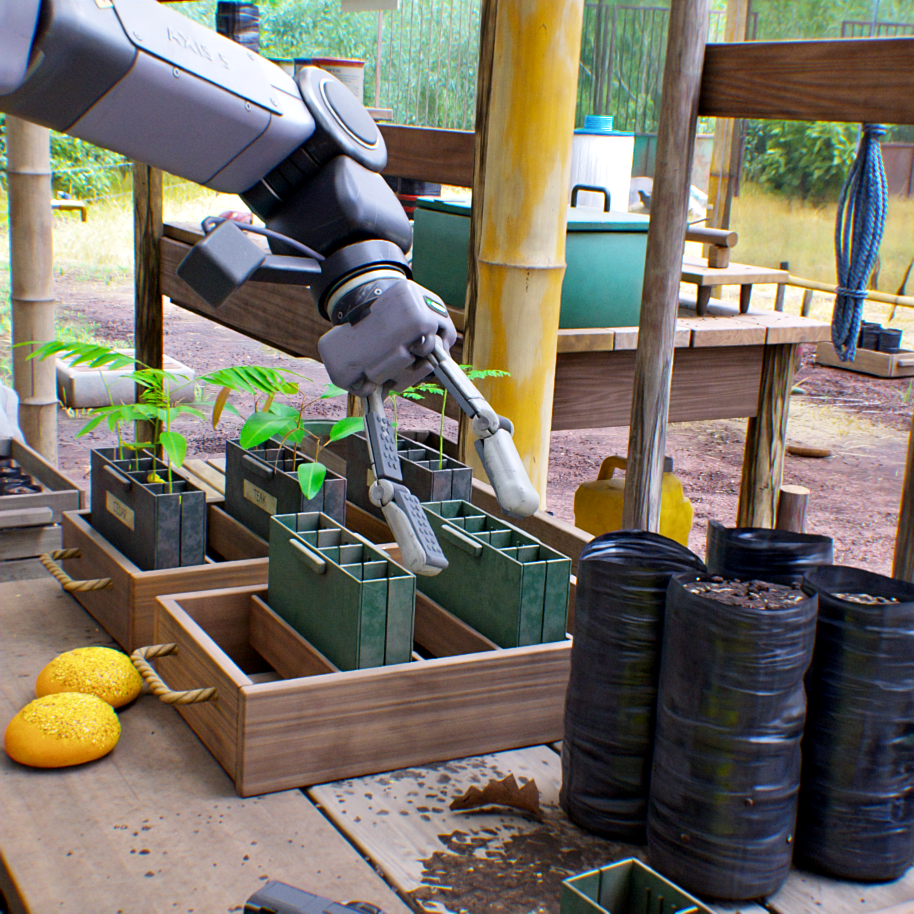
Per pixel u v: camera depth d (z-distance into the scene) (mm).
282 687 974
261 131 626
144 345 3314
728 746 855
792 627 846
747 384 2279
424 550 614
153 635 1196
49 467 2793
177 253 3177
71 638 1245
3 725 1074
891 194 4890
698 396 2237
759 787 862
